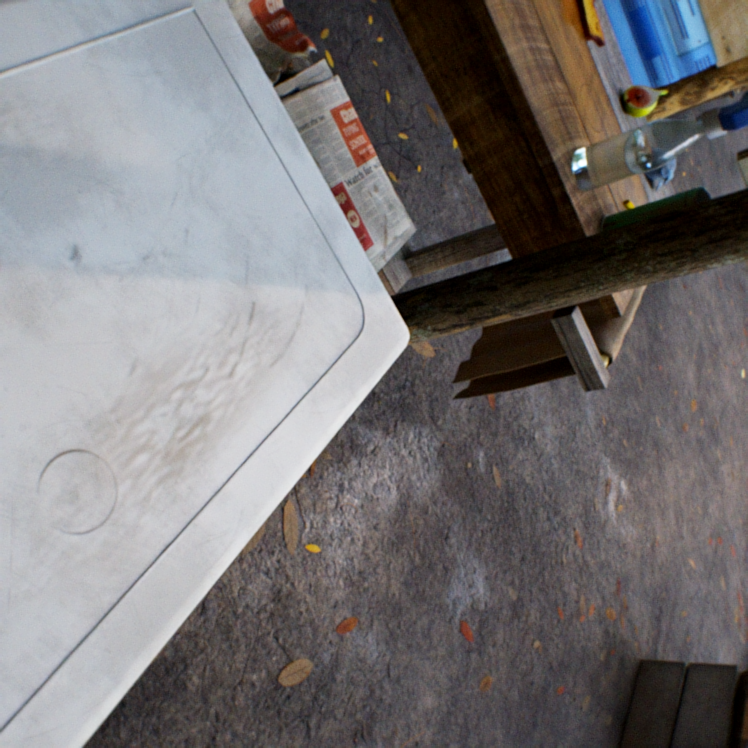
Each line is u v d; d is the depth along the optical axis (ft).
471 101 3.353
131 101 1.781
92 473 1.548
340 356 2.185
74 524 1.501
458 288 3.477
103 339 1.619
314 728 4.860
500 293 3.338
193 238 1.852
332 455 5.416
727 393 13.163
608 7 7.137
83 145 1.663
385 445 5.884
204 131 1.939
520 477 7.353
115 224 1.691
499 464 7.102
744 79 7.257
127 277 1.691
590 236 3.151
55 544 1.466
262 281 2.003
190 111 1.914
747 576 12.158
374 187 4.838
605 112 3.809
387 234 4.855
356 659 5.250
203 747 4.230
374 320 2.335
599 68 3.849
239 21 4.326
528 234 3.601
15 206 1.521
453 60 3.284
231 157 1.995
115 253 1.678
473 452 6.803
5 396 1.441
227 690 4.413
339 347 2.191
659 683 8.320
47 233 1.563
